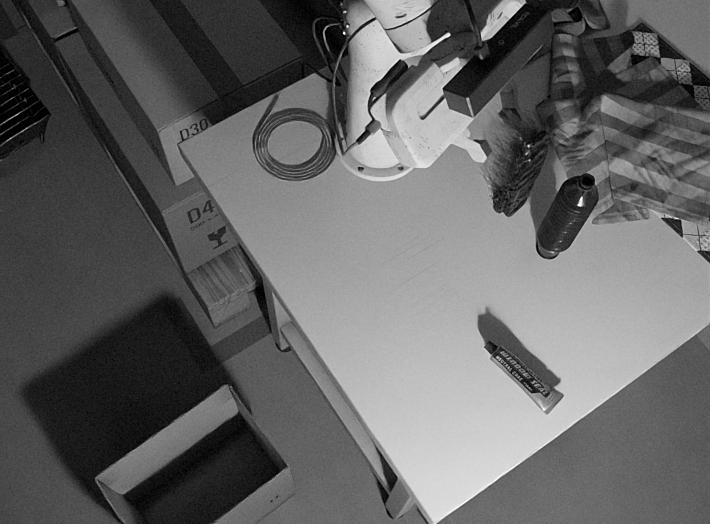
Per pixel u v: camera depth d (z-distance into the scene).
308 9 1.756
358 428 1.679
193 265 1.820
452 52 0.761
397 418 1.001
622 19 1.267
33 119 2.103
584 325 1.059
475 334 1.048
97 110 1.654
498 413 1.008
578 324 1.059
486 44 0.695
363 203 1.118
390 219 1.110
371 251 1.089
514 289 1.075
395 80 0.751
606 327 1.059
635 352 1.047
